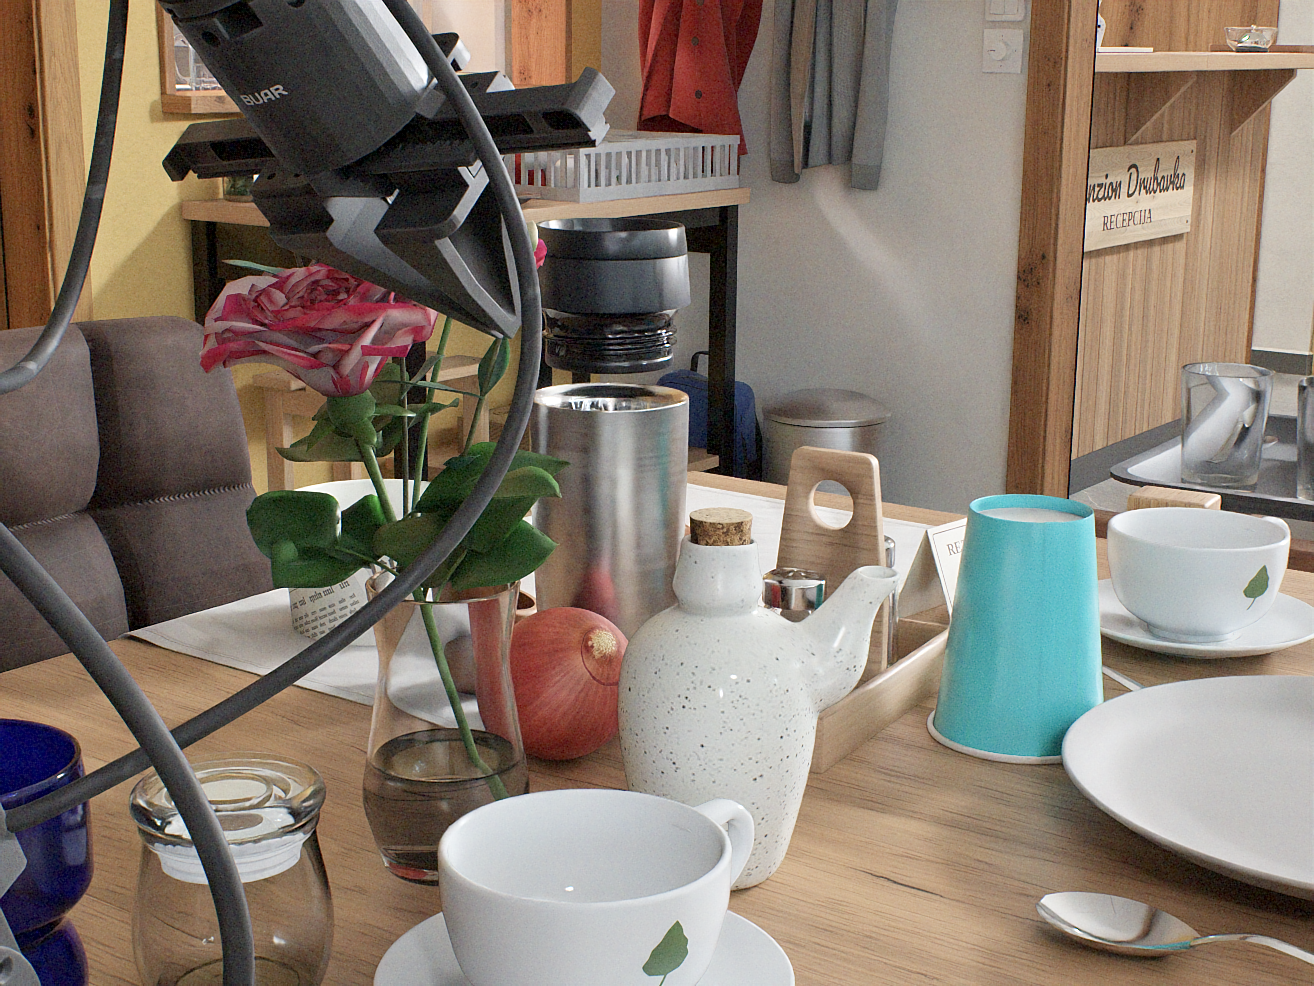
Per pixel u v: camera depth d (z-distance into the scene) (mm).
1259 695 967
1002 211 3765
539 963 622
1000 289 3798
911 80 3829
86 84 3190
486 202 628
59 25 3113
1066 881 797
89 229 534
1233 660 1085
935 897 781
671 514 945
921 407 3949
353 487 1170
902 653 1060
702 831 686
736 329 4181
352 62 563
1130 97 4715
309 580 746
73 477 1352
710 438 3916
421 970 686
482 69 4464
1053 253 3711
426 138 596
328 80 562
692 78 3968
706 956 650
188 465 1420
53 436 1330
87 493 1377
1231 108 5289
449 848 666
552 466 747
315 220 614
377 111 573
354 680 1033
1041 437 3790
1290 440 1661
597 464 923
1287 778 889
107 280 3281
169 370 1398
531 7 4170
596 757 929
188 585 1414
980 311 3832
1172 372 5222
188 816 328
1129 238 4815
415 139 598
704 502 1438
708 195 3698
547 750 900
